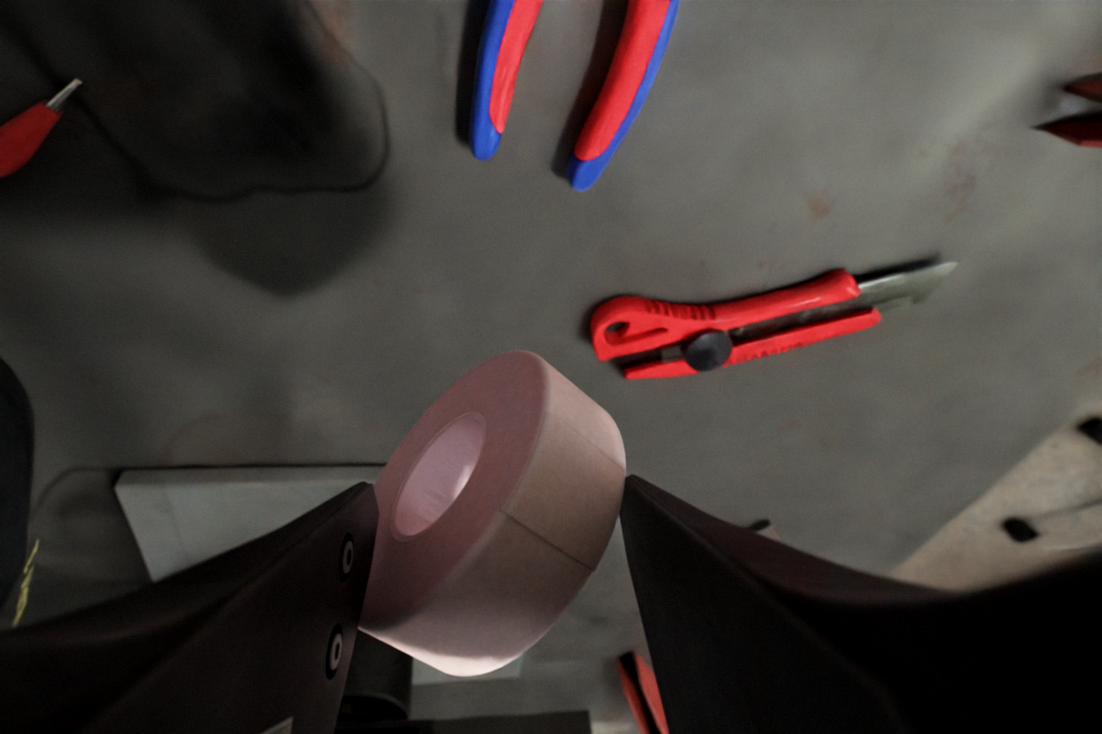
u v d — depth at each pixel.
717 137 0.247
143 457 0.315
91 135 0.224
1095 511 2.071
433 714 0.520
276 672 0.085
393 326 0.284
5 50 0.208
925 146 0.260
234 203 0.242
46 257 0.248
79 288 0.257
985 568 2.232
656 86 0.232
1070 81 0.252
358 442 0.325
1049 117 0.259
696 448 0.357
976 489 0.408
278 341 0.282
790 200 0.267
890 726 0.052
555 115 0.234
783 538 0.418
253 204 0.243
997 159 0.267
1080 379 0.354
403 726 0.325
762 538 0.091
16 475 0.253
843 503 0.404
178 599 0.071
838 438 0.365
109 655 0.053
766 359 0.321
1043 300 0.317
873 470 0.386
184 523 0.328
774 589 0.072
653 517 0.115
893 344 0.324
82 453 0.309
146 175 0.233
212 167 0.233
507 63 0.205
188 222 0.245
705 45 0.226
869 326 0.300
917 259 0.293
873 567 0.454
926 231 0.285
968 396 0.354
